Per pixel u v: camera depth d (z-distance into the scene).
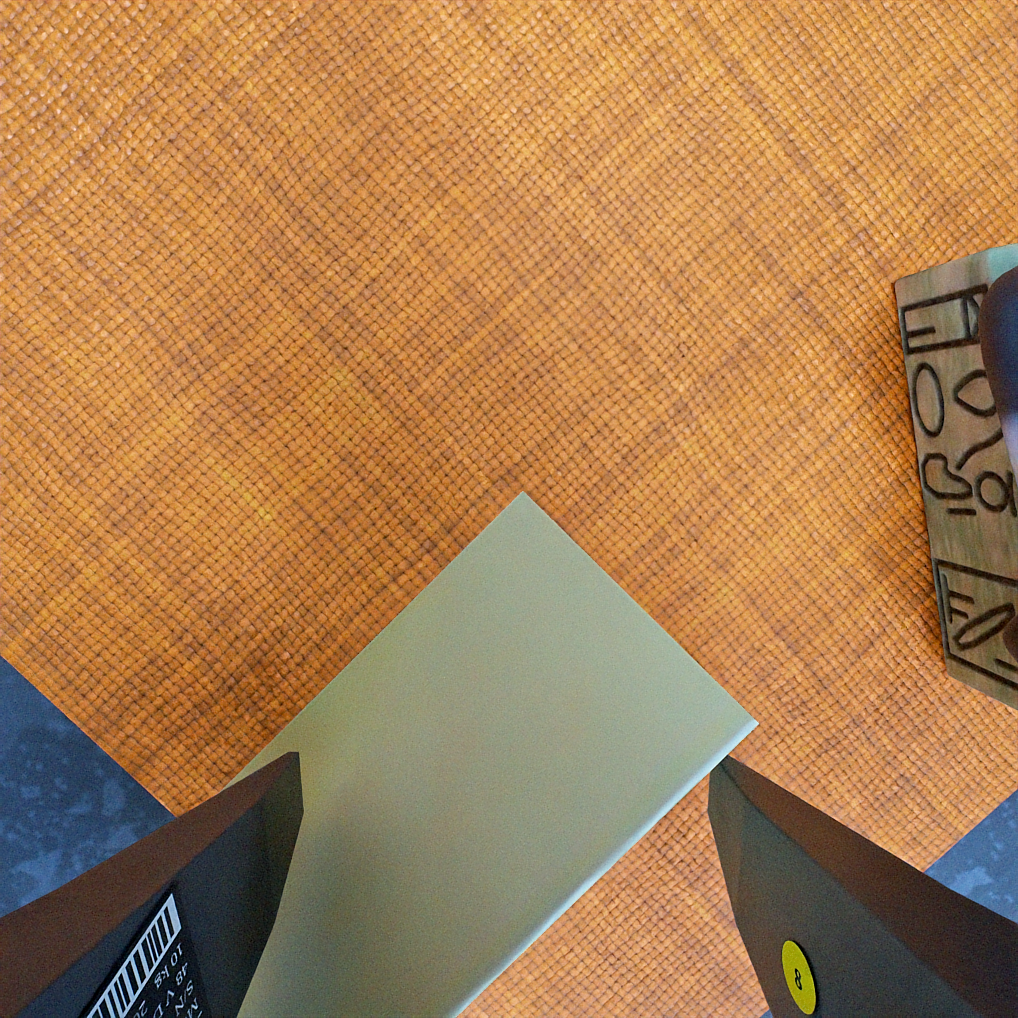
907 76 0.126
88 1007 0.061
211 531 0.126
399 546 0.128
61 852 0.131
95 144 0.118
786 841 0.080
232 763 0.131
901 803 0.141
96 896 0.069
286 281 0.122
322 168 0.121
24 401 0.121
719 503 0.132
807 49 0.124
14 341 0.120
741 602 0.134
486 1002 0.139
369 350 0.124
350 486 0.127
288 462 0.125
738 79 0.124
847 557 0.134
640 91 0.123
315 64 0.119
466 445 0.127
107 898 0.069
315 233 0.122
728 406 0.130
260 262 0.122
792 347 0.129
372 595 0.129
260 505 0.126
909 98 0.126
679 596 0.133
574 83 0.122
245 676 0.129
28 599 0.125
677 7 0.122
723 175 0.125
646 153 0.124
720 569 0.133
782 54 0.124
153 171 0.119
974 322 0.111
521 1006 0.140
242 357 0.123
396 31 0.119
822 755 0.138
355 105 0.120
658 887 0.139
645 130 0.124
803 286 0.128
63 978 0.058
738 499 0.132
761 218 0.127
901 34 0.125
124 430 0.123
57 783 0.130
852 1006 0.069
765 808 0.087
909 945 0.061
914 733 0.139
